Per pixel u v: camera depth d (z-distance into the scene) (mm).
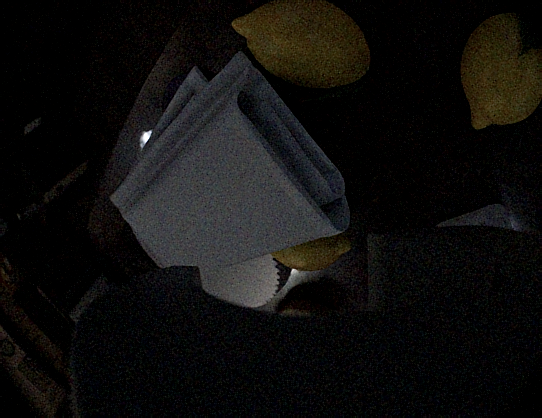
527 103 98
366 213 252
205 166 174
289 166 166
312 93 206
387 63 170
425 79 165
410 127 191
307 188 166
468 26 126
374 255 99
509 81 96
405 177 216
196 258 260
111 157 351
